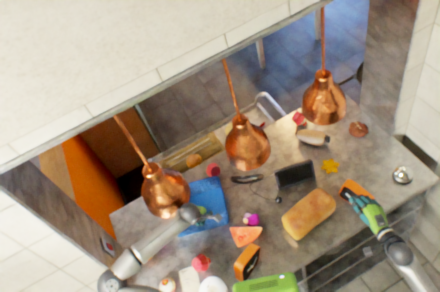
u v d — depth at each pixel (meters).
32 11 0.753
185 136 3.410
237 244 1.666
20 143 0.934
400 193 1.656
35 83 0.852
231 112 3.468
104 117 0.983
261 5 0.997
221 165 1.954
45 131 0.944
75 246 1.272
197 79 3.845
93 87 0.926
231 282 1.578
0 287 1.252
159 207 1.365
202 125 3.447
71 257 1.322
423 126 1.760
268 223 1.703
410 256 1.204
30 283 1.311
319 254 1.578
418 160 1.733
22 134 0.920
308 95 1.493
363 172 1.756
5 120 0.877
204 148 2.250
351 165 1.792
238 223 1.735
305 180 1.782
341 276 2.274
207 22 0.955
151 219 1.847
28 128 0.917
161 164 2.136
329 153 1.858
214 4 0.931
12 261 1.197
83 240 1.345
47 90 0.876
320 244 1.595
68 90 0.900
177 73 1.015
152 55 0.944
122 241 1.807
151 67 0.965
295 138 1.958
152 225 1.825
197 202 1.842
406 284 2.294
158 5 0.866
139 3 0.842
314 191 1.628
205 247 1.698
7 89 0.832
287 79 3.572
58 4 0.767
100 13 0.817
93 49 0.863
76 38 0.828
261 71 3.715
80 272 1.405
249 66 3.797
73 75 0.881
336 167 1.793
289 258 1.587
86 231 1.425
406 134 1.916
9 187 1.012
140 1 0.840
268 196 1.786
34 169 1.245
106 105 0.977
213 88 3.714
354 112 1.978
